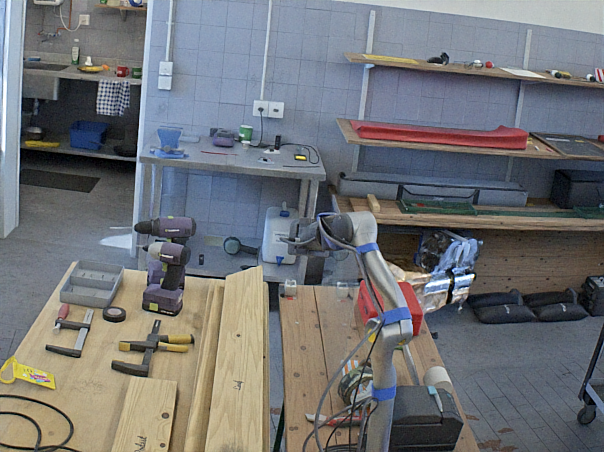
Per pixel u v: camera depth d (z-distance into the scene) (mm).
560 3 3872
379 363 1141
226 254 3934
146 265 3727
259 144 3955
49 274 3974
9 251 4233
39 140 6231
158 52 4145
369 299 2096
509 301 3727
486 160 4048
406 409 1414
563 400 2691
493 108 4000
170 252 2022
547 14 3891
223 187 4224
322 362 1860
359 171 4133
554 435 2424
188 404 1577
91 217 4994
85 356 1762
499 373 3009
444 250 3428
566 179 3781
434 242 3516
